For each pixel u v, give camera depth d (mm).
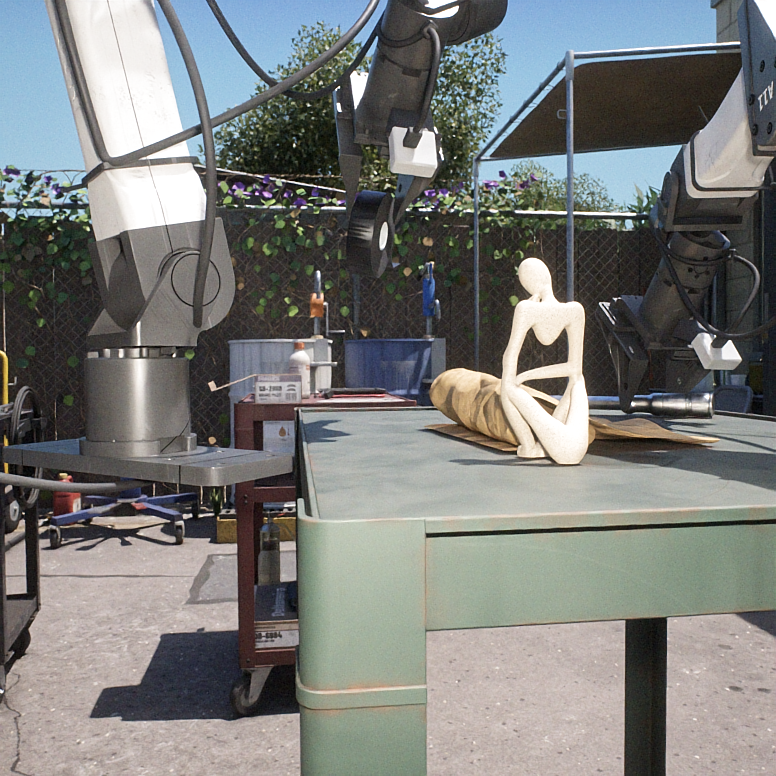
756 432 651
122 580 3063
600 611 291
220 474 383
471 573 284
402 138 596
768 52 479
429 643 2355
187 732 1792
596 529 290
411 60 607
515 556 286
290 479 1988
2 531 1889
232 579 3071
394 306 4543
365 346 3918
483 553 285
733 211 716
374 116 656
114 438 429
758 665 2157
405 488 375
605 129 3960
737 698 1947
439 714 1877
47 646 2344
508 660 2215
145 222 426
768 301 2859
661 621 1009
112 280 458
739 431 661
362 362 3932
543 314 460
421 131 580
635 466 447
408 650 277
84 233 4297
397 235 4516
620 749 1697
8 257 4242
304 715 278
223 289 460
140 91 432
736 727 1792
